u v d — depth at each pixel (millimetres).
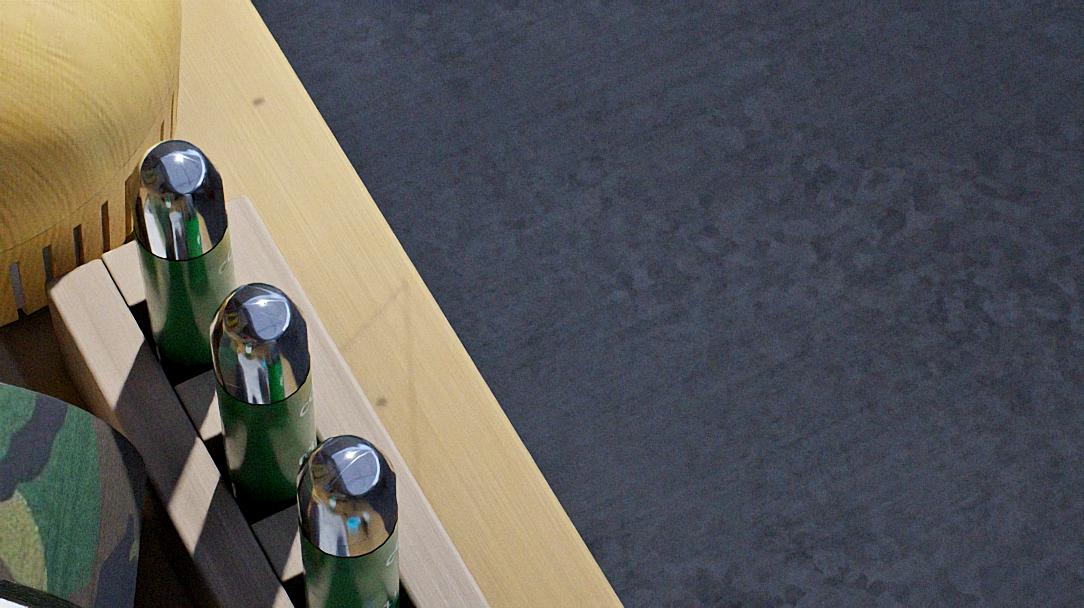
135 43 795
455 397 850
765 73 1954
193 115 898
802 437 1811
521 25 1967
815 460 1803
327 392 793
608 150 1917
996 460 1808
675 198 1900
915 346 1848
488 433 844
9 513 714
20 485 719
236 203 823
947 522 1784
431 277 1862
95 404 816
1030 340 1853
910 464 1804
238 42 912
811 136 1929
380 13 1968
